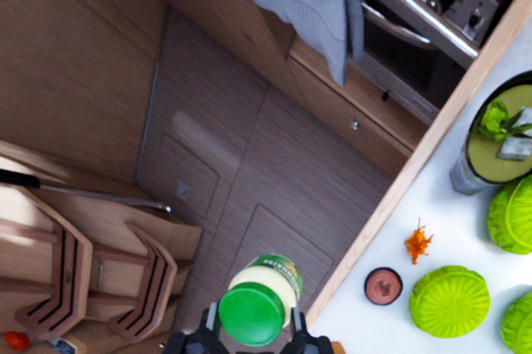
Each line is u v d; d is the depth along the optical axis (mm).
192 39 1081
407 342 465
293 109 1085
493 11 321
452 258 393
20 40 809
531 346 349
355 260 414
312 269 1341
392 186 360
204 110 1176
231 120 1164
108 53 997
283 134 1131
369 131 792
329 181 1157
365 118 755
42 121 961
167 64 1142
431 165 354
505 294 393
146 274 1282
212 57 1087
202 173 1293
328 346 211
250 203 1290
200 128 1212
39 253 1021
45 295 1135
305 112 1078
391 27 399
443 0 333
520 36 287
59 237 997
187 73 1135
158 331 1668
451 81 470
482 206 357
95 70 996
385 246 411
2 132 896
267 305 214
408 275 419
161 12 1052
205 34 1062
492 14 325
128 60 1060
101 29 942
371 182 1116
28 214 926
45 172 973
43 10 811
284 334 1548
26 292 1056
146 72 1137
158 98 1208
